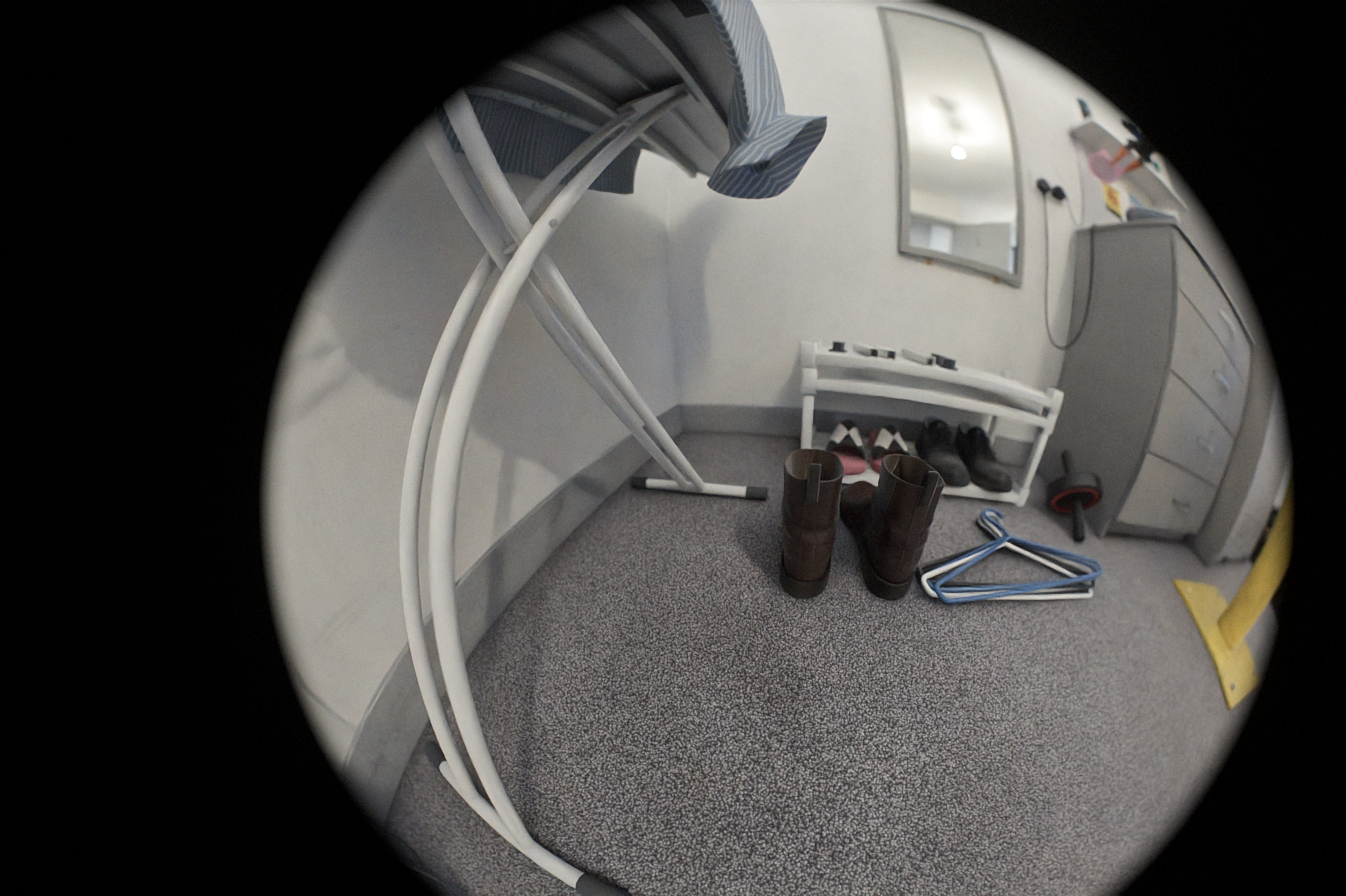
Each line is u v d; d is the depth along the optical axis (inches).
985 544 18.75
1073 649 11.18
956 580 17.09
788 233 24.63
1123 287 11.14
